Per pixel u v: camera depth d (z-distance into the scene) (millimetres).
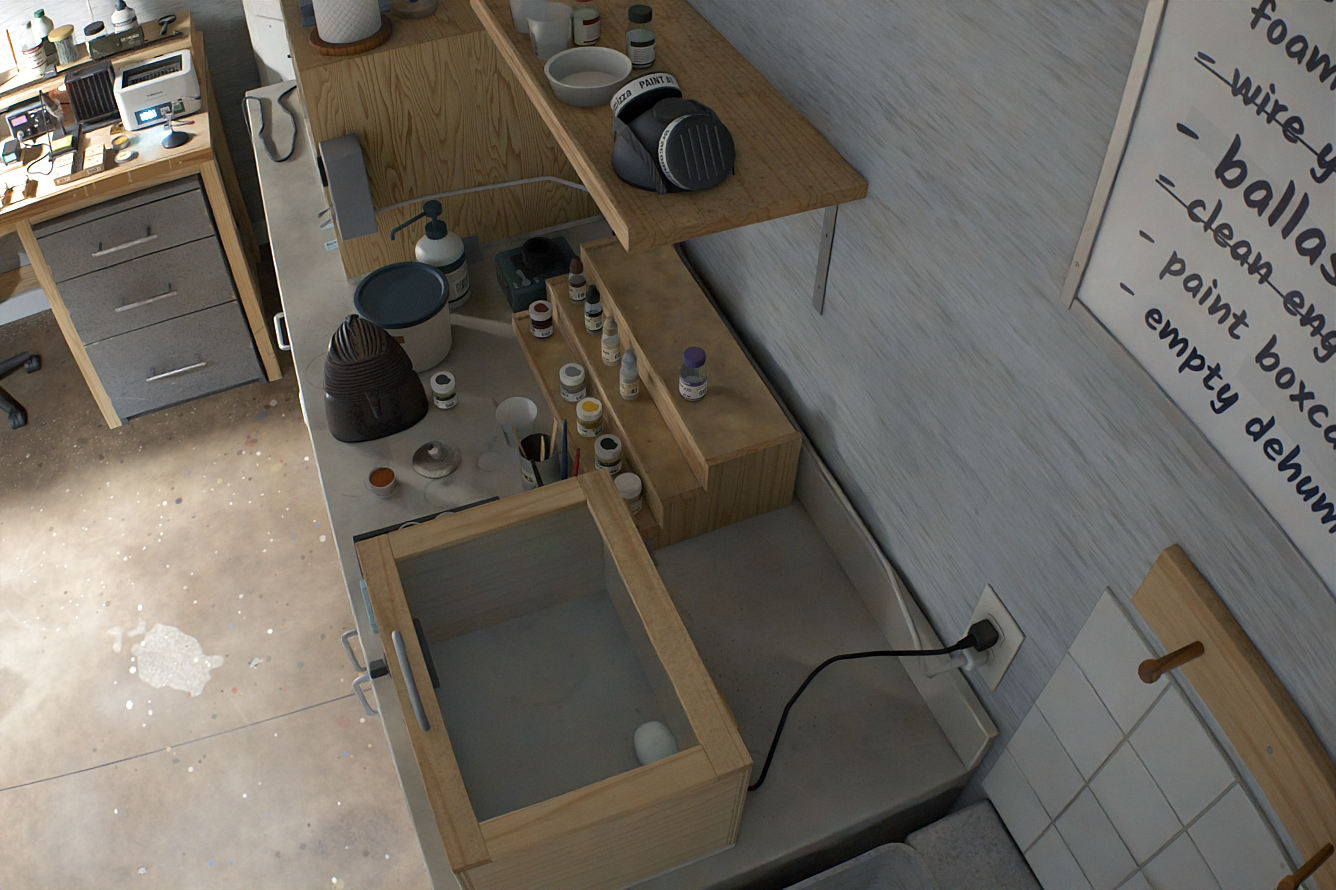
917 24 850
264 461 2590
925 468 1071
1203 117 571
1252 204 555
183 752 2031
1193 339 640
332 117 1452
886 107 940
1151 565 756
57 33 2205
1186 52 565
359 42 1407
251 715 2102
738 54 1194
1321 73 468
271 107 2082
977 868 1049
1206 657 689
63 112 2365
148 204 2242
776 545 1327
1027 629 957
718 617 1254
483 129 1571
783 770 1117
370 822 1951
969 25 782
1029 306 825
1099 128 681
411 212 1626
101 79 2217
